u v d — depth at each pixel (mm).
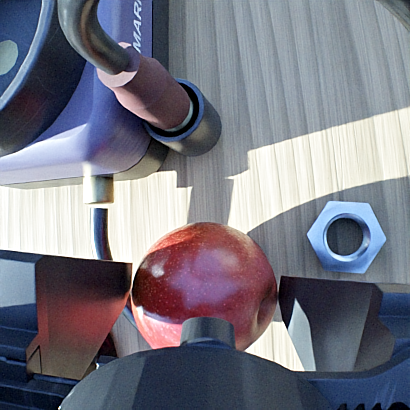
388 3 75
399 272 181
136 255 208
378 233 168
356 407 78
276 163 196
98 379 60
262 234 195
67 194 218
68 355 105
